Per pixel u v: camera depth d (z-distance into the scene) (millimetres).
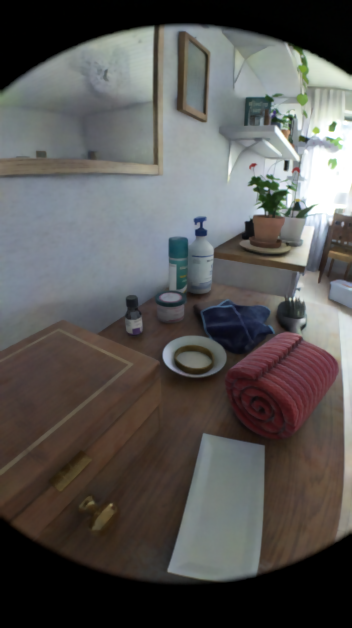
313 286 3017
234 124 940
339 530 772
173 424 315
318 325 544
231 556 180
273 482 247
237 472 254
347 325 2185
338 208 3175
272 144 1001
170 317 533
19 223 328
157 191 601
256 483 240
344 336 2022
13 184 305
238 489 237
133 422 240
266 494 236
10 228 318
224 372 405
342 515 830
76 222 416
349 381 1542
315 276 3351
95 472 203
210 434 303
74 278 441
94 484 205
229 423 318
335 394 361
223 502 226
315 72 2181
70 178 382
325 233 3372
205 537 197
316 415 327
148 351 451
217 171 897
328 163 2605
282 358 314
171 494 237
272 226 929
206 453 273
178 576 167
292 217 1113
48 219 367
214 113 766
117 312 573
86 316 489
